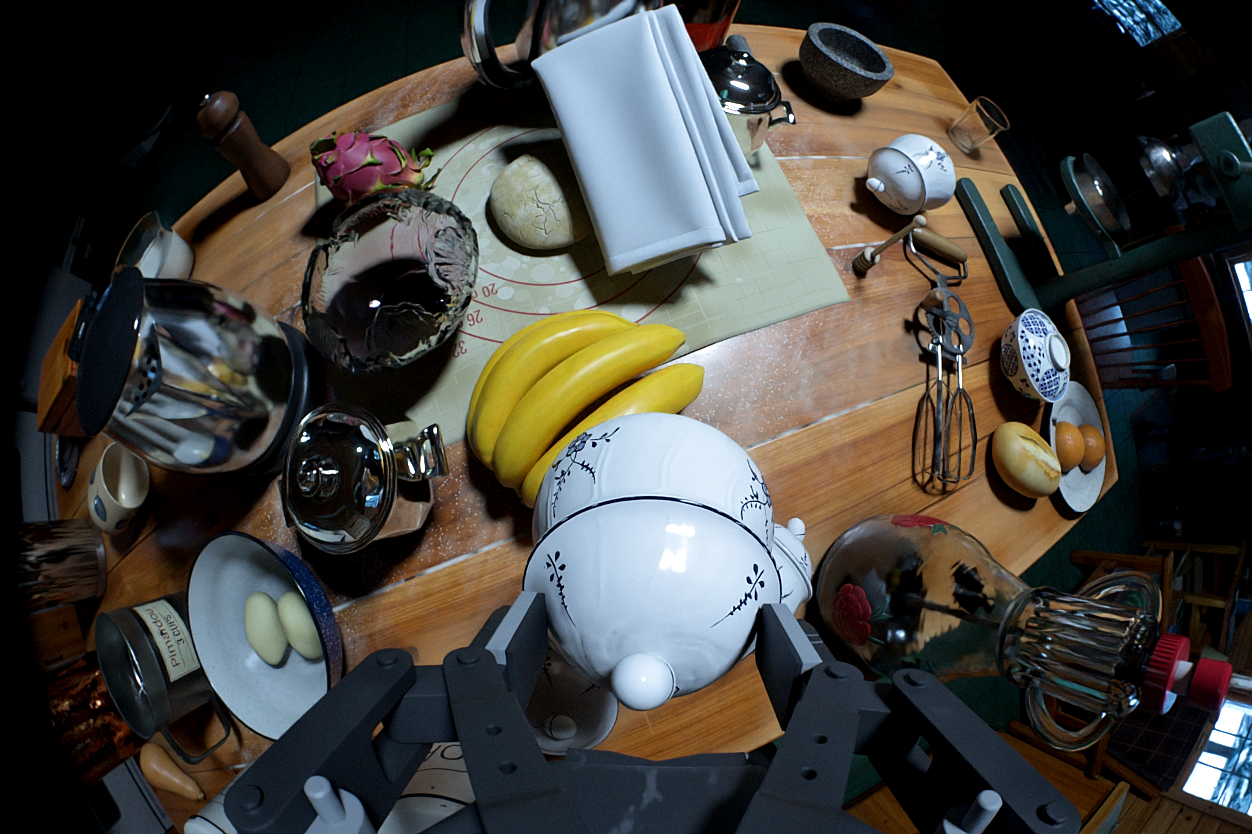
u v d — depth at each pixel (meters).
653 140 0.274
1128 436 2.008
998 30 1.866
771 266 0.402
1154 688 0.125
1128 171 1.969
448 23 1.031
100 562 0.171
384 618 0.316
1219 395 2.005
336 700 0.059
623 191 0.298
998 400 0.478
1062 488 0.489
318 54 0.839
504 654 0.092
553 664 0.269
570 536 0.125
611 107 0.265
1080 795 0.835
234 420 0.192
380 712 0.063
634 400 0.286
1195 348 2.105
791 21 1.446
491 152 0.334
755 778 0.062
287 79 0.807
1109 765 1.086
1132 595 1.293
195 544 0.252
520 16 0.218
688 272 0.381
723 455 0.156
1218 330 0.599
